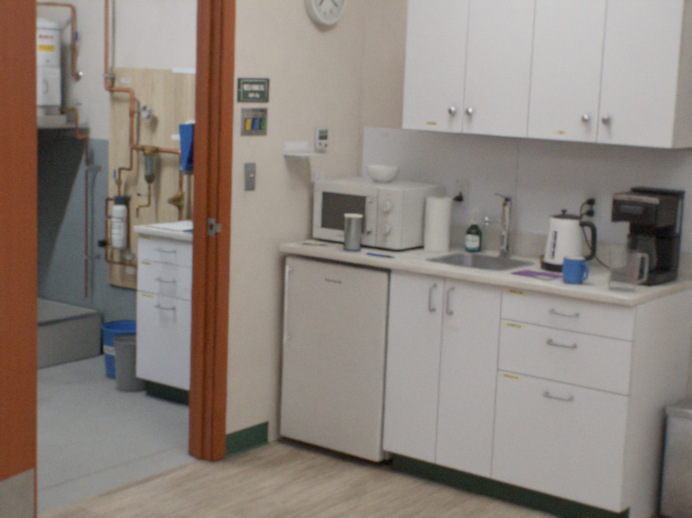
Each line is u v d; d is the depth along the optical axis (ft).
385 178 17.645
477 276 15.477
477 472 15.859
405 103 17.003
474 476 16.207
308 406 17.466
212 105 16.252
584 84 15.363
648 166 16.013
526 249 17.182
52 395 19.979
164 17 21.008
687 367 15.937
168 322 19.469
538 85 15.747
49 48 21.600
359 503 15.593
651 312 14.740
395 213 16.971
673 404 15.239
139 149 21.308
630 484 14.879
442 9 16.491
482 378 15.666
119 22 21.678
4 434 13.691
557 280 15.282
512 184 17.247
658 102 14.810
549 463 15.207
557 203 16.856
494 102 16.158
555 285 14.916
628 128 15.073
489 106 16.209
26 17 13.305
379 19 18.347
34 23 13.426
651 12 14.749
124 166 21.897
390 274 16.492
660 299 14.915
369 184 17.456
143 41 21.370
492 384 15.585
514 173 17.210
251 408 17.531
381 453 16.861
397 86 18.276
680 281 15.573
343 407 17.084
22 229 13.596
